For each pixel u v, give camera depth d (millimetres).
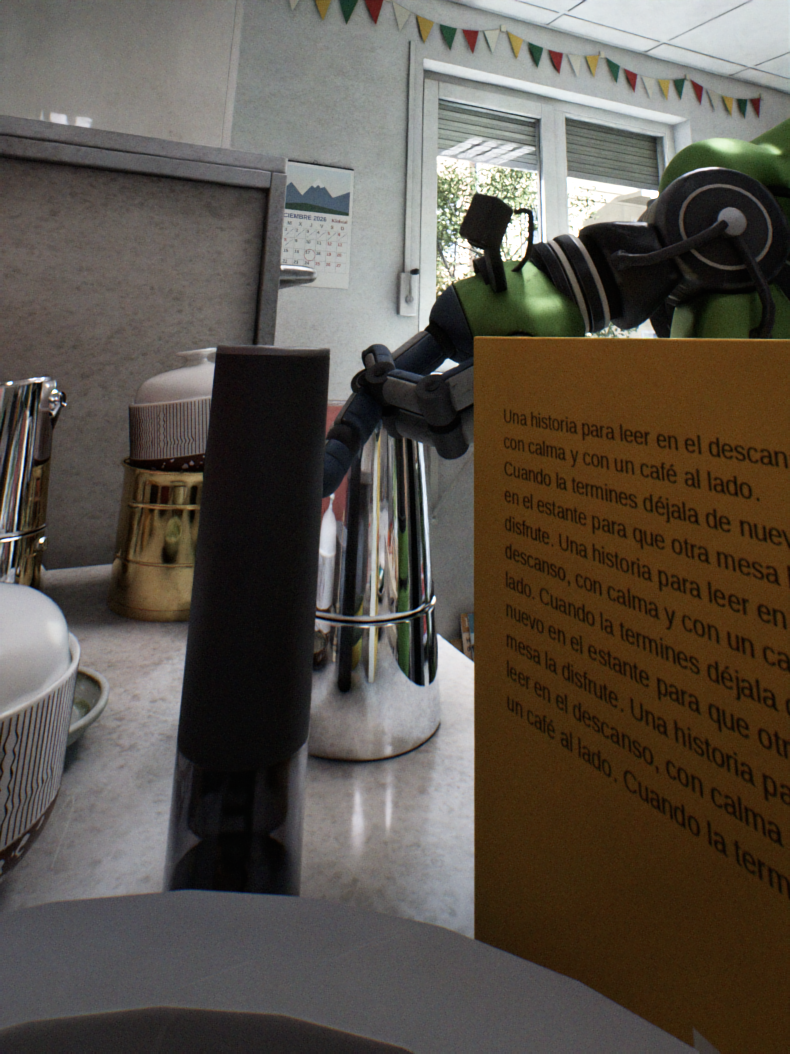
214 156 826
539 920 217
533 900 220
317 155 2410
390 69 2632
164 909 85
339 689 374
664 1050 69
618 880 198
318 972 77
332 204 2385
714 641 187
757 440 187
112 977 76
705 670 187
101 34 1598
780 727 170
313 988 75
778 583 176
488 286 372
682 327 381
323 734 368
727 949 171
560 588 233
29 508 539
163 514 555
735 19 2920
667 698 195
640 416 219
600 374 235
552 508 242
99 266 756
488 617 259
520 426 262
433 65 2780
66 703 282
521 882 225
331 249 2343
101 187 776
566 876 212
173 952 79
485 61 2848
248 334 808
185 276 793
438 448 334
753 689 176
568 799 216
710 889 176
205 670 244
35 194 745
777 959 161
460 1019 72
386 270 2419
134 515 563
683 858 183
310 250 2309
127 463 619
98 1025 71
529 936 219
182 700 250
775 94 3672
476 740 253
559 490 241
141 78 1614
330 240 2349
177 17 1690
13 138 735
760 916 166
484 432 279
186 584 544
